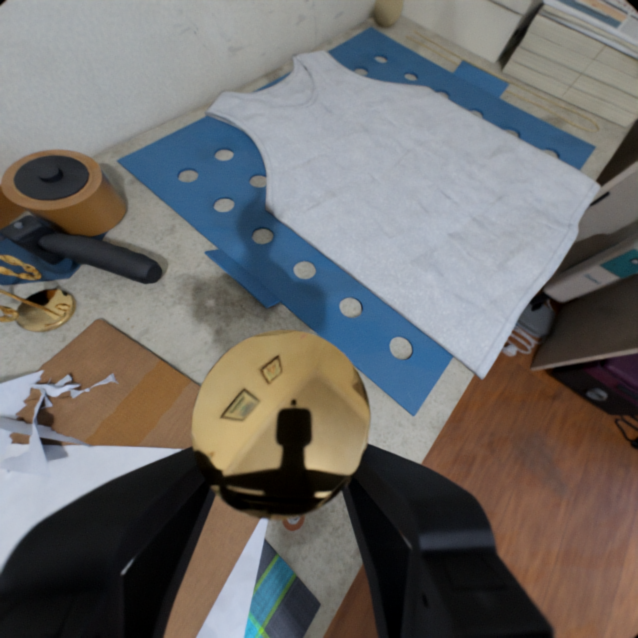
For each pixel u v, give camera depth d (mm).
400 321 344
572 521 954
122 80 393
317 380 85
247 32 479
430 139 490
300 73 534
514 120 542
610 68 526
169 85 438
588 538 940
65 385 269
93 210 329
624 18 523
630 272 887
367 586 829
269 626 227
